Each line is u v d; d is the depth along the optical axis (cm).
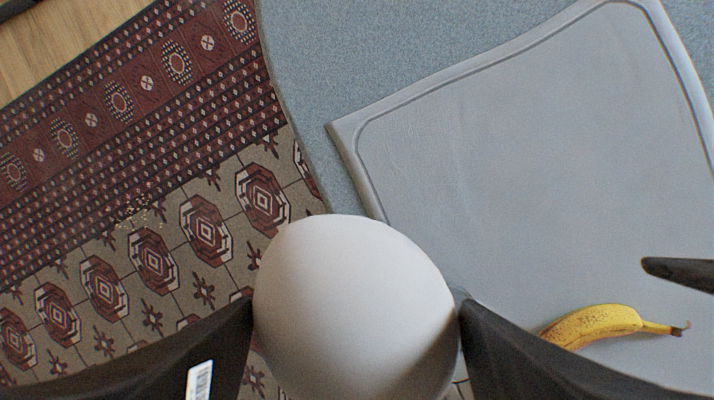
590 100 39.2
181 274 144.8
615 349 41.3
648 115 38.5
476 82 40.4
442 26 40.4
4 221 153.1
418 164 42.1
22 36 144.6
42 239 151.6
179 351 9.2
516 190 41.0
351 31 41.7
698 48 37.4
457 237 42.3
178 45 136.1
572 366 8.4
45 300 154.2
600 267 40.6
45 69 144.7
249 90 134.3
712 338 39.8
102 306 150.9
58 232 150.2
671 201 39.0
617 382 7.5
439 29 40.5
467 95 40.7
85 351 154.1
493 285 42.3
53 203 149.2
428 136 41.6
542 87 39.6
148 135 141.1
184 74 136.9
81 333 153.5
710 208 38.6
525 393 9.3
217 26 133.5
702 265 11.1
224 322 11.6
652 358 40.8
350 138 42.8
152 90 139.2
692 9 37.2
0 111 148.4
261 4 42.7
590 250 40.6
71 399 5.9
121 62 139.7
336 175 43.5
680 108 38.1
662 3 37.5
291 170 135.2
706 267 10.9
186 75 136.8
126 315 149.8
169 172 141.4
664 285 40.0
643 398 6.3
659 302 40.2
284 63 43.1
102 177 145.3
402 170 42.4
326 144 43.3
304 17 42.3
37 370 158.2
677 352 40.4
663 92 38.1
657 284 40.0
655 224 39.5
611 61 38.5
